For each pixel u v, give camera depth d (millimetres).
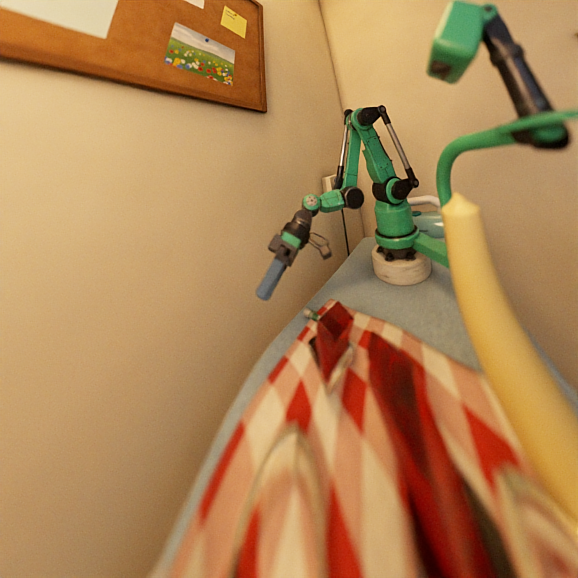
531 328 416
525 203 451
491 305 140
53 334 142
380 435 146
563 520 127
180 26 322
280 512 134
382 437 145
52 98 166
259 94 463
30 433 138
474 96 599
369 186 793
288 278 369
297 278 389
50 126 160
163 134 264
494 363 139
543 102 124
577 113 101
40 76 164
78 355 148
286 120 540
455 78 191
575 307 390
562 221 406
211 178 310
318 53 897
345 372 177
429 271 316
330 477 137
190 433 188
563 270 399
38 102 159
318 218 528
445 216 188
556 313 400
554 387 129
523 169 469
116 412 158
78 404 148
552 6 478
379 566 123
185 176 274
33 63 160
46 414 141
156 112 263
